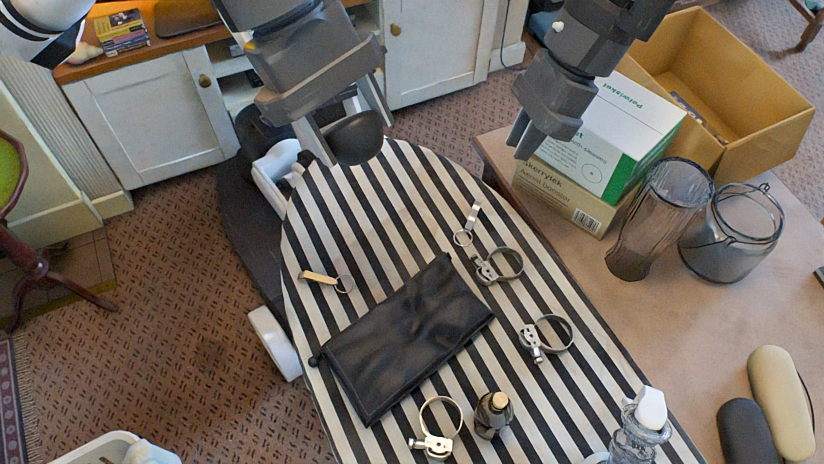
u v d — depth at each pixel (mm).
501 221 839
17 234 1589
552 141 828
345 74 492
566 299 772
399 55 1752
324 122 1078
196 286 1628
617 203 825
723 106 1023
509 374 713
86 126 1477
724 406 727
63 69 1341
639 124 772
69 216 1627
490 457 658
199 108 1601
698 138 841
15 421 1395
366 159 540
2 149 1211
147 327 1556
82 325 1552
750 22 2382
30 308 1568
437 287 738
